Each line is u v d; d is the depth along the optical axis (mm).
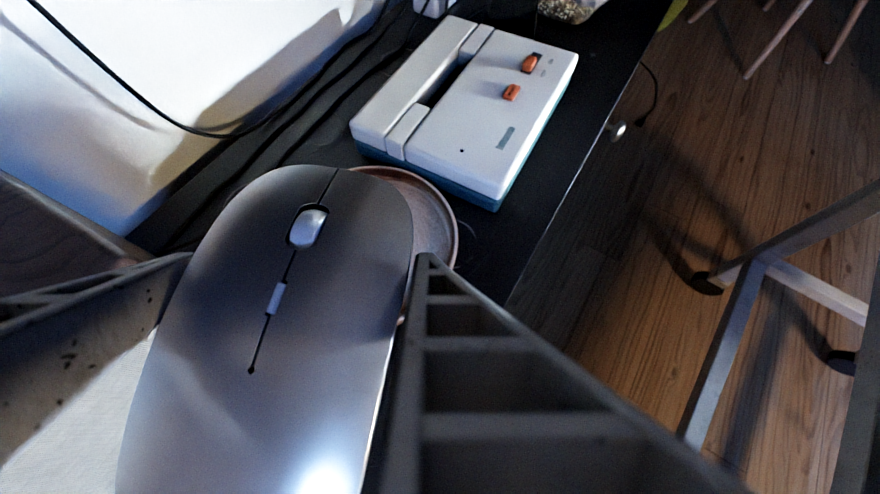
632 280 909
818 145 1110
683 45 1357
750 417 756
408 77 430
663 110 1194
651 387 789
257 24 450
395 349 334
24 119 308
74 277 147
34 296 66
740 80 1258
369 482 285
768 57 1316
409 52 545
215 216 409
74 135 344
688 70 1288
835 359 771
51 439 146
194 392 73
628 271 921
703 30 1401
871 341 376
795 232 626
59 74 314
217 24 409
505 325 56
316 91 499
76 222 163
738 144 1117
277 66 505
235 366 74
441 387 51
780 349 821
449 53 450
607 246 956
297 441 71
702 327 849
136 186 417
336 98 492
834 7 1464
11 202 166
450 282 76
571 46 544
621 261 935
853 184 1037
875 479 295
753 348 823
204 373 74
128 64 354
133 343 76
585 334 847
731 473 709
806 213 993
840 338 829
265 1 444
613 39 551
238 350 75
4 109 295
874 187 511
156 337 81
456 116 397
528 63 421
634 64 522
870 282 893
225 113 471
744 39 1370
